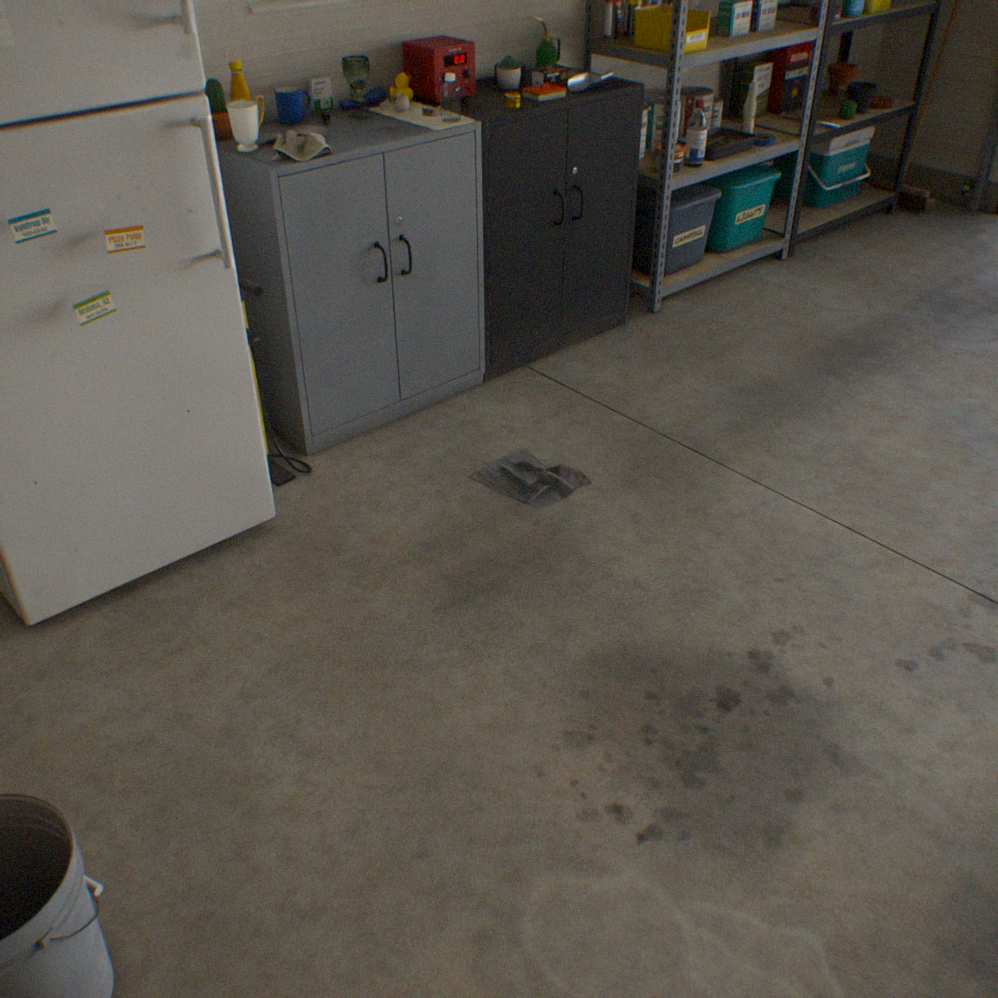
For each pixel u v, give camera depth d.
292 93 3.003
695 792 2.101
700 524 2.885
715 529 2.865
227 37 2.913
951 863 1.956
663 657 2.435
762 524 2.884
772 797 2.089
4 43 1.904
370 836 2.015
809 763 2.163
